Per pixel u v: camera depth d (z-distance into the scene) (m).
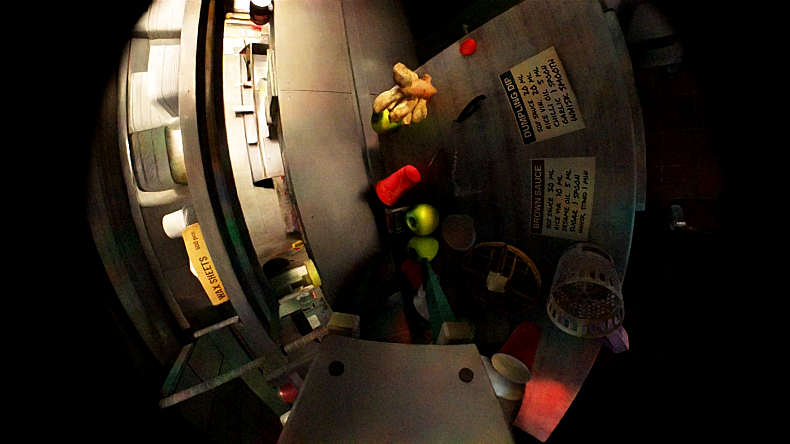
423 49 0.595
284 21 0.337
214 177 0.387
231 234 0.429
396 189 0.436
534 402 0.302
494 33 0.217
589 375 0.758
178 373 0.253
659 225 0.475
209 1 0.282
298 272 1.788
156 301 0.322
